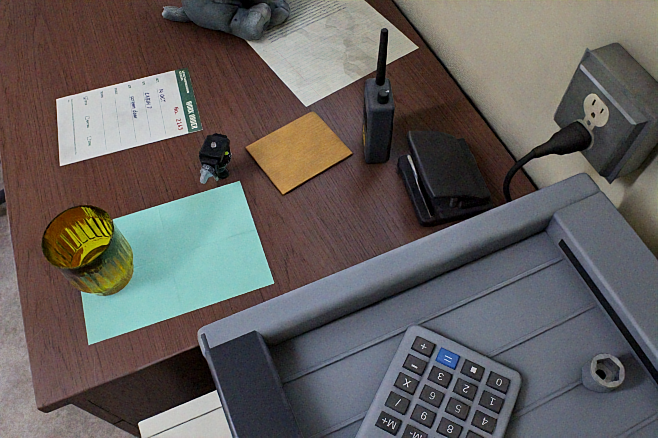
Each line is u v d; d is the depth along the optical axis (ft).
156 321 2.181
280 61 2.937
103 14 3.164
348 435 1.370
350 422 1.380
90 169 2.577
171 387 2.487
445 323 1.522
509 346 1.479
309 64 2.923
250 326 1.420
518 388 1.386
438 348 1.442
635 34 1.710
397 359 1.424
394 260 1.516
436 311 1.541
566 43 2.026
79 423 4.268
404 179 2.486
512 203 1.613
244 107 2.769
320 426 1.382
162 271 2.296
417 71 2.892
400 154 2.607
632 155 1.762
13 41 3.058
